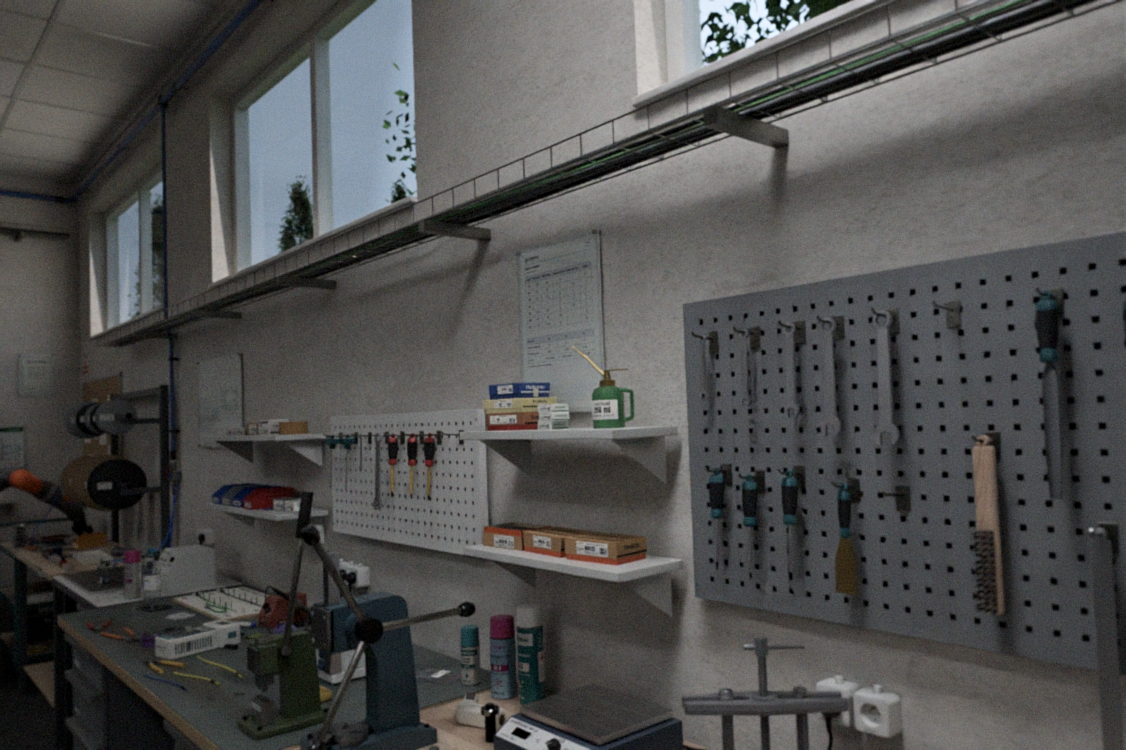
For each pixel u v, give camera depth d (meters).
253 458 3.798
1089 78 1.240
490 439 2.021
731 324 1.683
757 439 1.635
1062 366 1.224
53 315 6.551
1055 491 1.190
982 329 1.312
